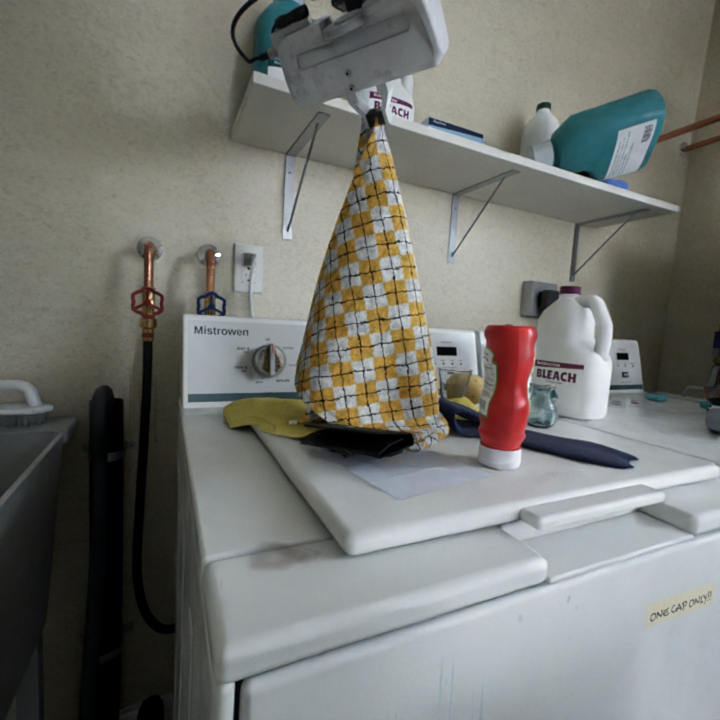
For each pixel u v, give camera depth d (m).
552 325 0.865
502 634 0.301
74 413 0.858
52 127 0.793
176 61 0.869
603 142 0.978
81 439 0.869
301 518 0.350
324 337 0.526
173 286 0.913
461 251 1.246
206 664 0.239
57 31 0.783
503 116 1.259
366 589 0.261
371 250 0.521
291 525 0.337
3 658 0.532
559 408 0.847
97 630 0.808
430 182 1.123
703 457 0.611
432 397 0.543
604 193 1.125
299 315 1.047
